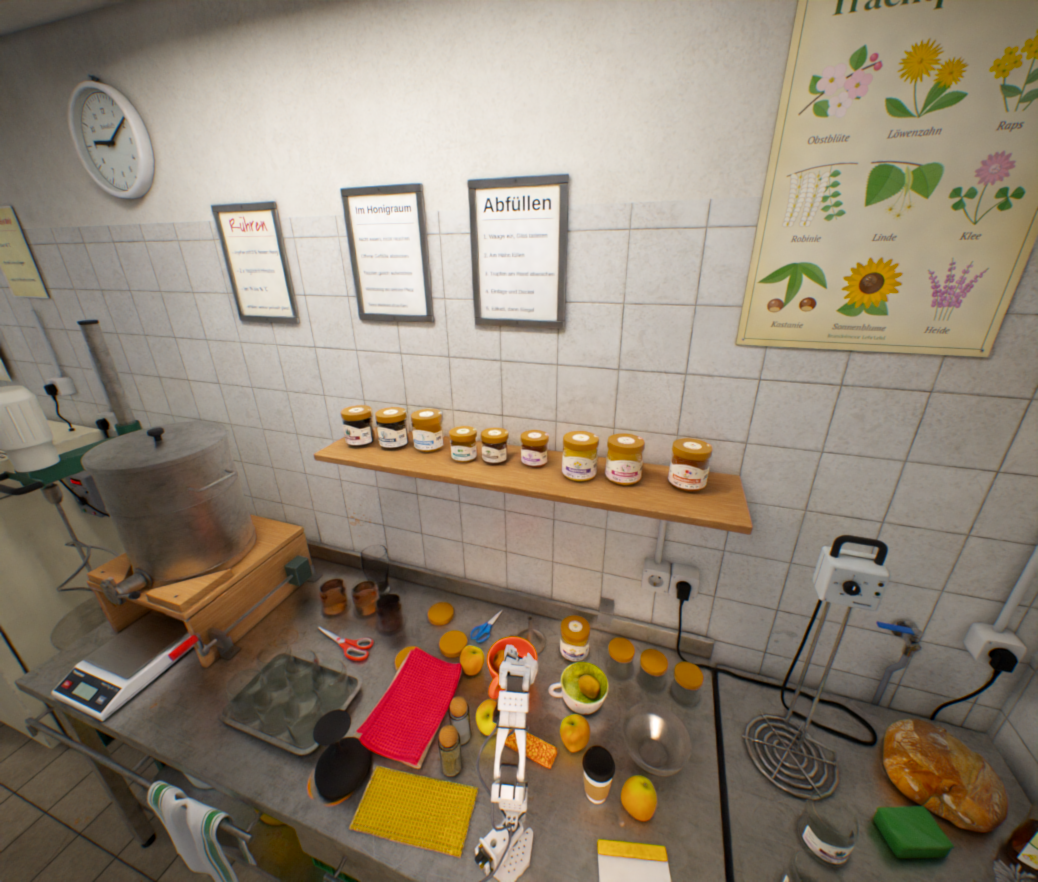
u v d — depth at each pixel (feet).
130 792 4.776
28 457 4.402
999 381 2.655
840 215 2.601
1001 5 2.113
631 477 3.190
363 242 3.693
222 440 4.077
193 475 3.837
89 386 5.795
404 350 3.972
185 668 4.007
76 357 5.652
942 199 2.431
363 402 4.355
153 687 3.836
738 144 2.648
